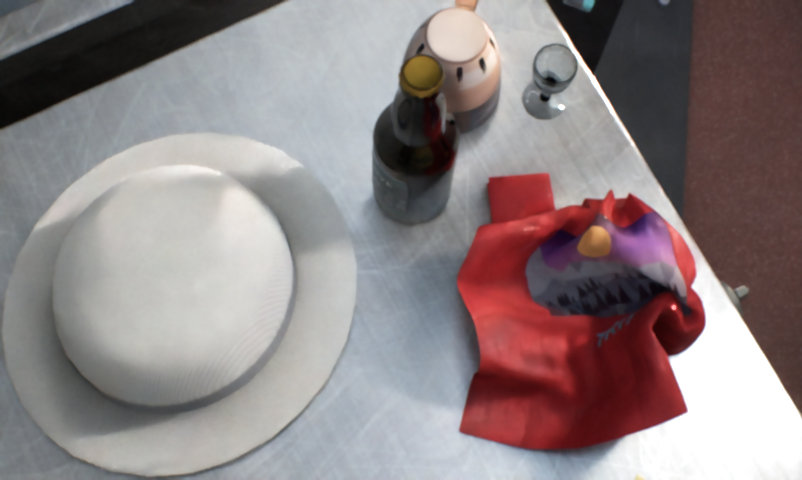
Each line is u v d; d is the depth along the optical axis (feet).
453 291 3.287
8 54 3.490
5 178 3.373
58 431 3.142
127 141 3.408
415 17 3.529
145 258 2.970
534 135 3.423
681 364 3.232
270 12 3.531
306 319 3.243
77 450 3.127
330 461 3.149
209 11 4.091
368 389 3.206
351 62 3.485
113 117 3.429
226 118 3.431
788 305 6.333
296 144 3.409
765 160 6.572
